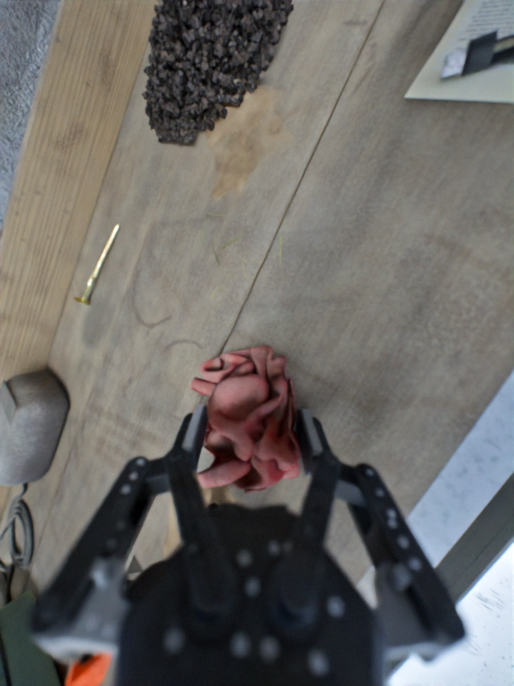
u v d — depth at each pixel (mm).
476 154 131
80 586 70
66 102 283
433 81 143
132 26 295
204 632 63
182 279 247
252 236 206
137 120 314
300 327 177
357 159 165
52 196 313
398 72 155
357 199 163
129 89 323
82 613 69
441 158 140
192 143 255
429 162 143
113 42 289
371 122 161
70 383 357
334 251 168
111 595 73
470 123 134
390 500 99
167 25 214
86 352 339
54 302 373
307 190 182
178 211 258
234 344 207
